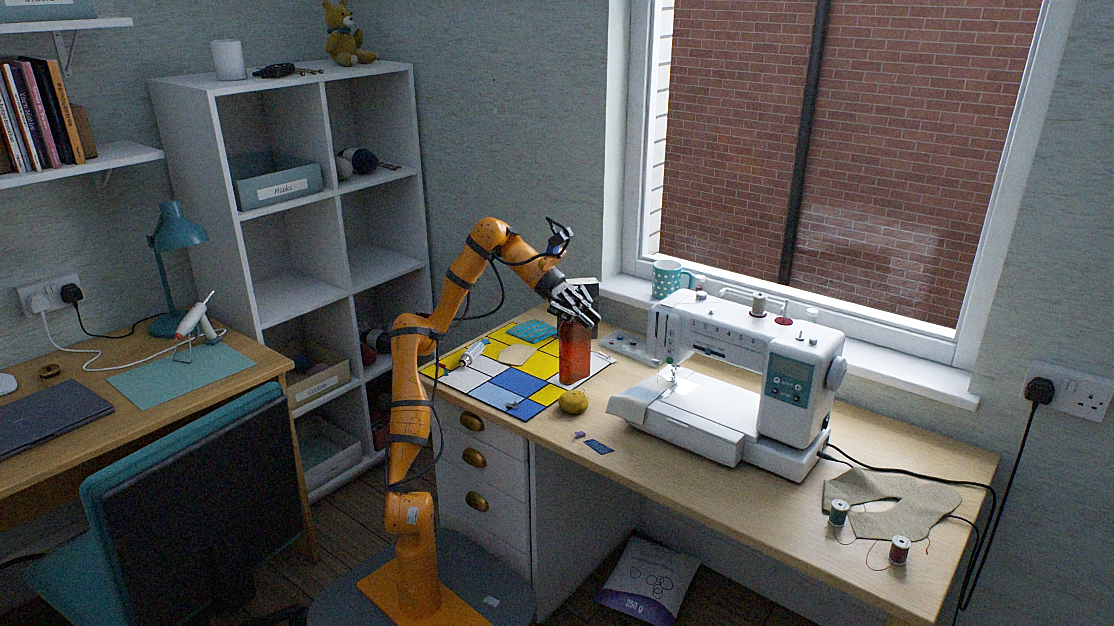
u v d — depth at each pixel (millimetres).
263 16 2274
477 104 2254
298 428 2730
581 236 2173
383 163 2510
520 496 1842
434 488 2634
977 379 1599
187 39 2117
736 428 1552
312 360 2645
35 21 1657
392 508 1604
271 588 2214
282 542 1703
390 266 2578
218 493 1491
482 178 2352
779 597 2145
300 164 2254
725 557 2226
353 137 2615
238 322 2204
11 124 1690
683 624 2089
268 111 2314
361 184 2311
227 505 1522
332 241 2340
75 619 1558
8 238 1903
